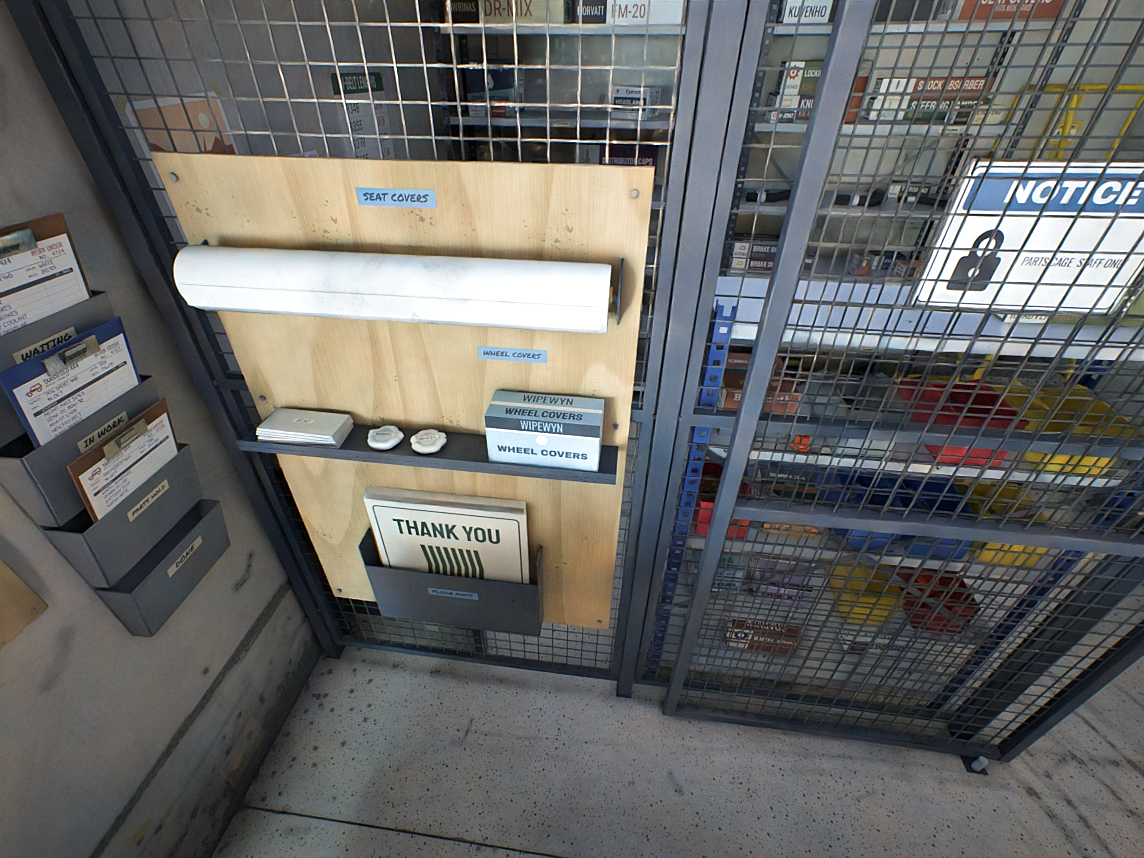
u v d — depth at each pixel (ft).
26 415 2.822
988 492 5.168
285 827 5.160
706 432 4.105
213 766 4.888
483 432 4.059
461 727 5.930
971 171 2.719
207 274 3.093
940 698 5.538
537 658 6.619
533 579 5.056
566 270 2.901
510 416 3.510
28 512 3.139
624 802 5.341
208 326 3.965
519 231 3.115
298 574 5.603
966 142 9.227
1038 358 10.196
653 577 4.921
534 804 5.323
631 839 5.089
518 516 4.315
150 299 3.848
